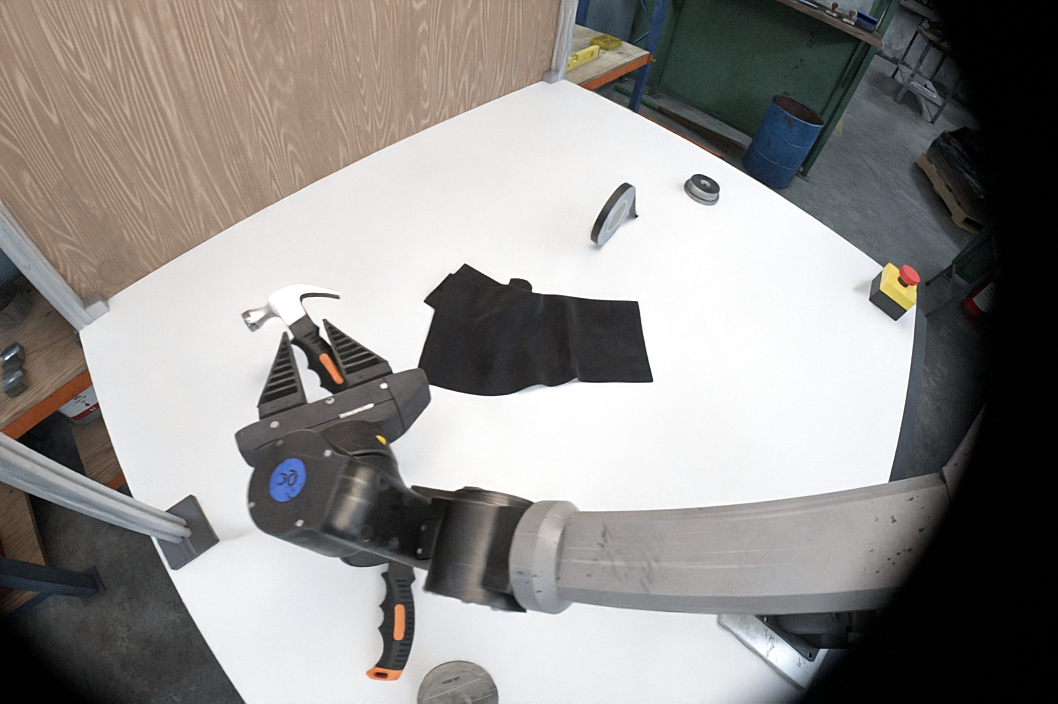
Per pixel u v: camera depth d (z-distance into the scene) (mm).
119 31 384
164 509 382
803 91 1923
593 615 327
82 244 492
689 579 123
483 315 539
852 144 2536
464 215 681
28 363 716
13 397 661
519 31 850
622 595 136
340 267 610
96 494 244
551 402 479
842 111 1787
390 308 564
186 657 775
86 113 409
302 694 278
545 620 327
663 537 141
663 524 145
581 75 1557
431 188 724
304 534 176
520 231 659
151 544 961
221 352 515
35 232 432
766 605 101
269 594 338
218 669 768
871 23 1366
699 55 2303
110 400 460
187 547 349
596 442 445
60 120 390
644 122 899
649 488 407
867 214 1963
